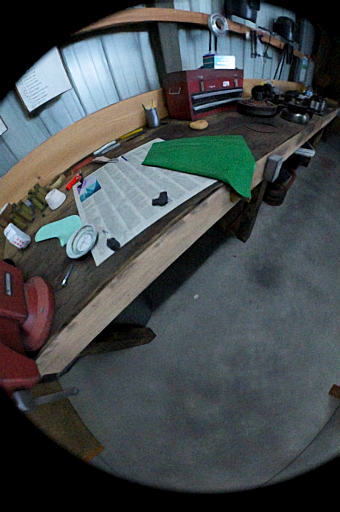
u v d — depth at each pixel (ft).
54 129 1.527
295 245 4.232
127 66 1.614
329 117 3.680
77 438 1.314
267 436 1.832
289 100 3.410
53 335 0.683
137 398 2.451
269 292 3.616
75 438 1.275
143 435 1.932
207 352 3.015
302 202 5.119
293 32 1.956
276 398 2.321
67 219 1.190
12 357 0.313
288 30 1.924
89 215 1.211
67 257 0.993
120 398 2.417
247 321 3.311
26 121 1.069
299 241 4.291
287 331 3.087
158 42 1.427
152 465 1.430
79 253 0.965
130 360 2.933
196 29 1.599
